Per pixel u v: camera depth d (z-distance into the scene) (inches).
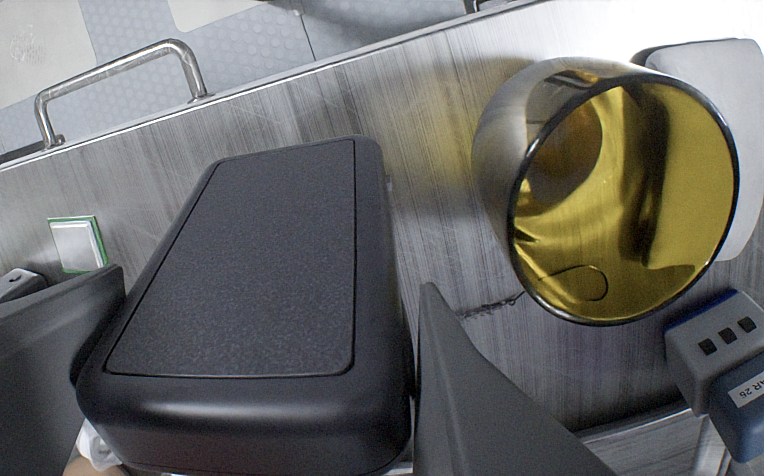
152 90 51.67
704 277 6.21
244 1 46.28
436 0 40.31
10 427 2.76
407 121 7.81
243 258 4.14
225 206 5.19
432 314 2.70
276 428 2.50
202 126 9.11
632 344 6.93
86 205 10.47
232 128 8.91
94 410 2.93
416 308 8.36
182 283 4.02
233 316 3.42
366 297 3.18
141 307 3.84
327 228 4.19
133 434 2.87
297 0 44.54
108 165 10.03
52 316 3.31
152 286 4.10
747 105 4.90
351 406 2.40
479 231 7.71
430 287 3.14
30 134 59.02
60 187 10.64
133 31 51.07
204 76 49.31
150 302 3.87
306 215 4.51
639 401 6.97
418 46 7.52
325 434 2.41
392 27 42.15
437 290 3.07
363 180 4.81
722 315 5.64
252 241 4.36
